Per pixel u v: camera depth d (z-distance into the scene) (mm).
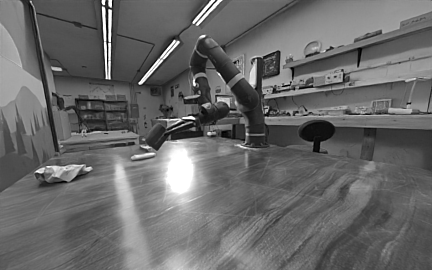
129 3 2253
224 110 725
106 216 333
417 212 321
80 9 2350
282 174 545
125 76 6097
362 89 1827
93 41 3318
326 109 2149
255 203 368
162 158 802
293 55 2442
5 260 233
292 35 2423
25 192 455
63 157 878
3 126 507
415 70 1504
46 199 412
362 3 1754
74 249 250
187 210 347
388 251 232
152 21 2684
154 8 2368
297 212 331
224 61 769
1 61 538
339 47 1779
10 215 345
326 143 2191
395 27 1578
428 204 347
